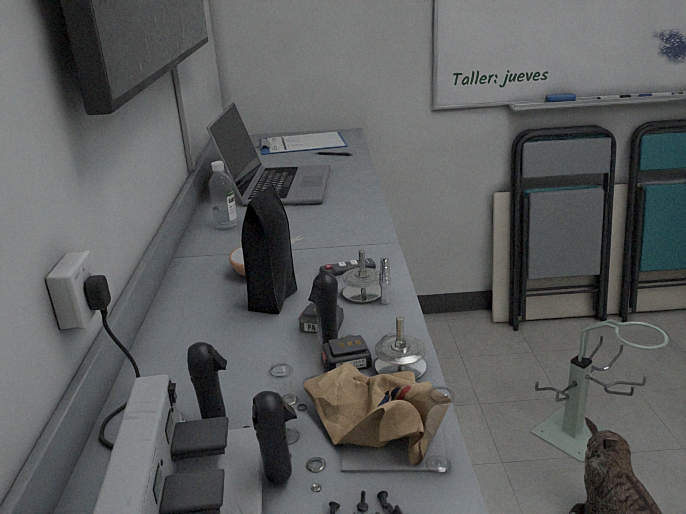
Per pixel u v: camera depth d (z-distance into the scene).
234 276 1.341
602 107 2.568
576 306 2.816
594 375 2.446
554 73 2.483
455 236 2.782
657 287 2.739
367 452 0.832
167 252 1.396
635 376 2.427
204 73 2.122
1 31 0.761
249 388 0.979
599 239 2.638
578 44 2.441
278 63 2.425
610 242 2.669
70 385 0.876
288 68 2.435
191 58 1.917
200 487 0.709
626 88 2.524
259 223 1.140
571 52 2.452
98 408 0.934
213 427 0.802
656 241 2.652
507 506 1.886
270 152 2.219
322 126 2.540
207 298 1.257
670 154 2.572
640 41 2.448
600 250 2.653
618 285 2.797
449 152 2.615
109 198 1.102
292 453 0.843
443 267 2.845
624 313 2.762
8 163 0.756
